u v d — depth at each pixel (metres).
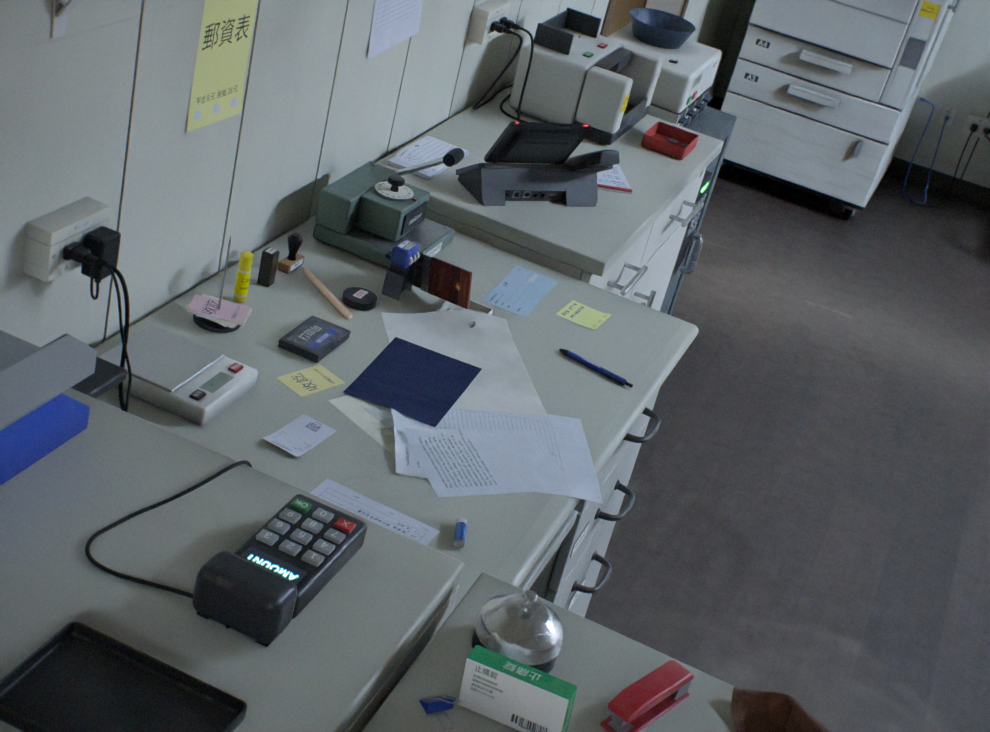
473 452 2.075
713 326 4.372
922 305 4.876
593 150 3.155
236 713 1.205
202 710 1.201
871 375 4.328
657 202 2.976
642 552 3.270
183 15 2.001
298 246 2.414
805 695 2.975
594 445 2.173
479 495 1.989
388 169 2.643
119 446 1.489
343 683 1.266
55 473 1.428
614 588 3.130
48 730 1.133
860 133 5.204
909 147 5.904
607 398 2.306
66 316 2.013
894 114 5.139
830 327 4.558
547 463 2.097
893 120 5.147
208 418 1.986
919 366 4.458
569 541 2.374
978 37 5.665
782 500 3.602
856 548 3.493
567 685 1.244
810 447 3.866
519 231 2.698
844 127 5.217
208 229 2.302
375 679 1.284
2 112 1.719
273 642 1.291
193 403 1.973
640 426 2.611
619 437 2.218
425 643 1.419
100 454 1.470
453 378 2.244
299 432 2.020
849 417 4.065
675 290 4.058
